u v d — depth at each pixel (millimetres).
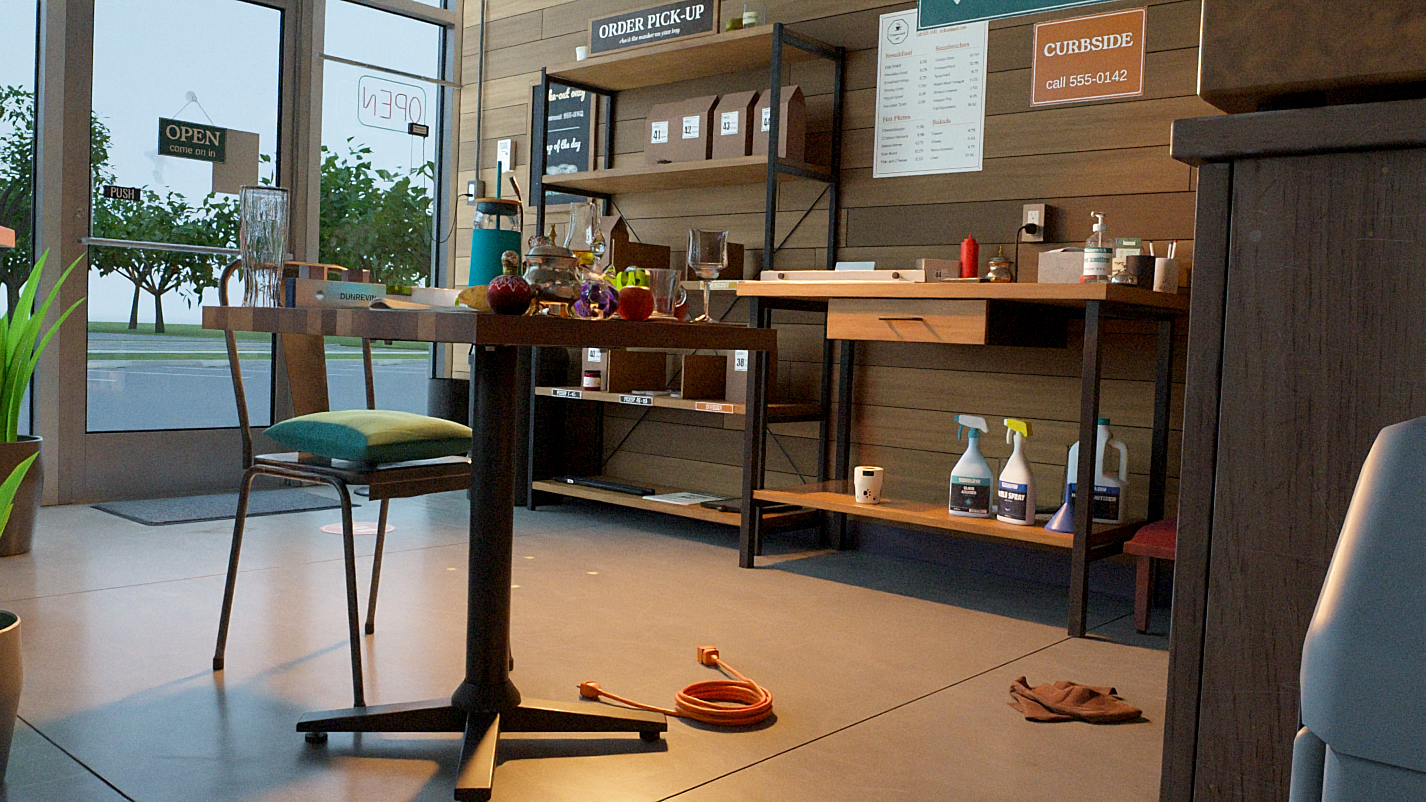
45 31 4172
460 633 2749
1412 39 563
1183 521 638
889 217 3963
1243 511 616
